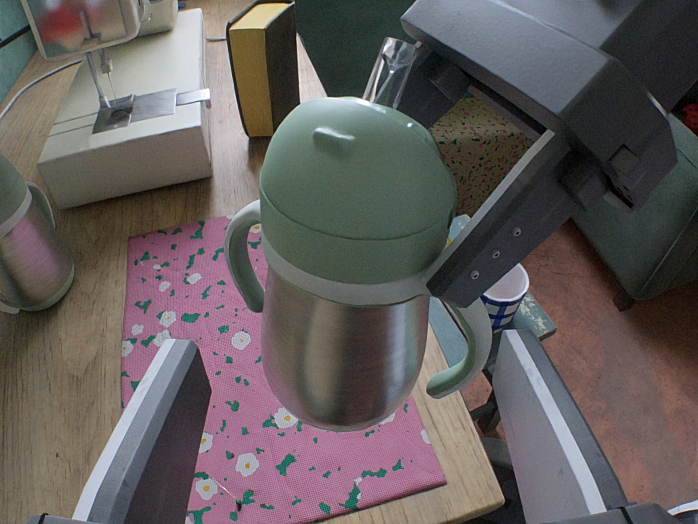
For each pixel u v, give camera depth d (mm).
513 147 1334
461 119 1313
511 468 828
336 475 295
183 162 455
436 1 155
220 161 512
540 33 120
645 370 1165
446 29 146
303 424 318
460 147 1272
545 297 1330
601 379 1151
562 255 1443
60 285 367
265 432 313
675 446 1012
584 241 1488
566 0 119
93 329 362
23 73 715
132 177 448
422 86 177
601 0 111
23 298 344
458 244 137
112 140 417
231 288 395
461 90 178
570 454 75
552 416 85
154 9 562
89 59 394
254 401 328
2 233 299
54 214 455
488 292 764
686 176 894
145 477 77
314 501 282
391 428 318
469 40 138
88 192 442
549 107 112
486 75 137
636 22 103
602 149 108
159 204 465
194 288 393
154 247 424
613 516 52
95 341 355
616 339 1234
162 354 107
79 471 283
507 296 747
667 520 52
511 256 142
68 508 264
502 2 136
